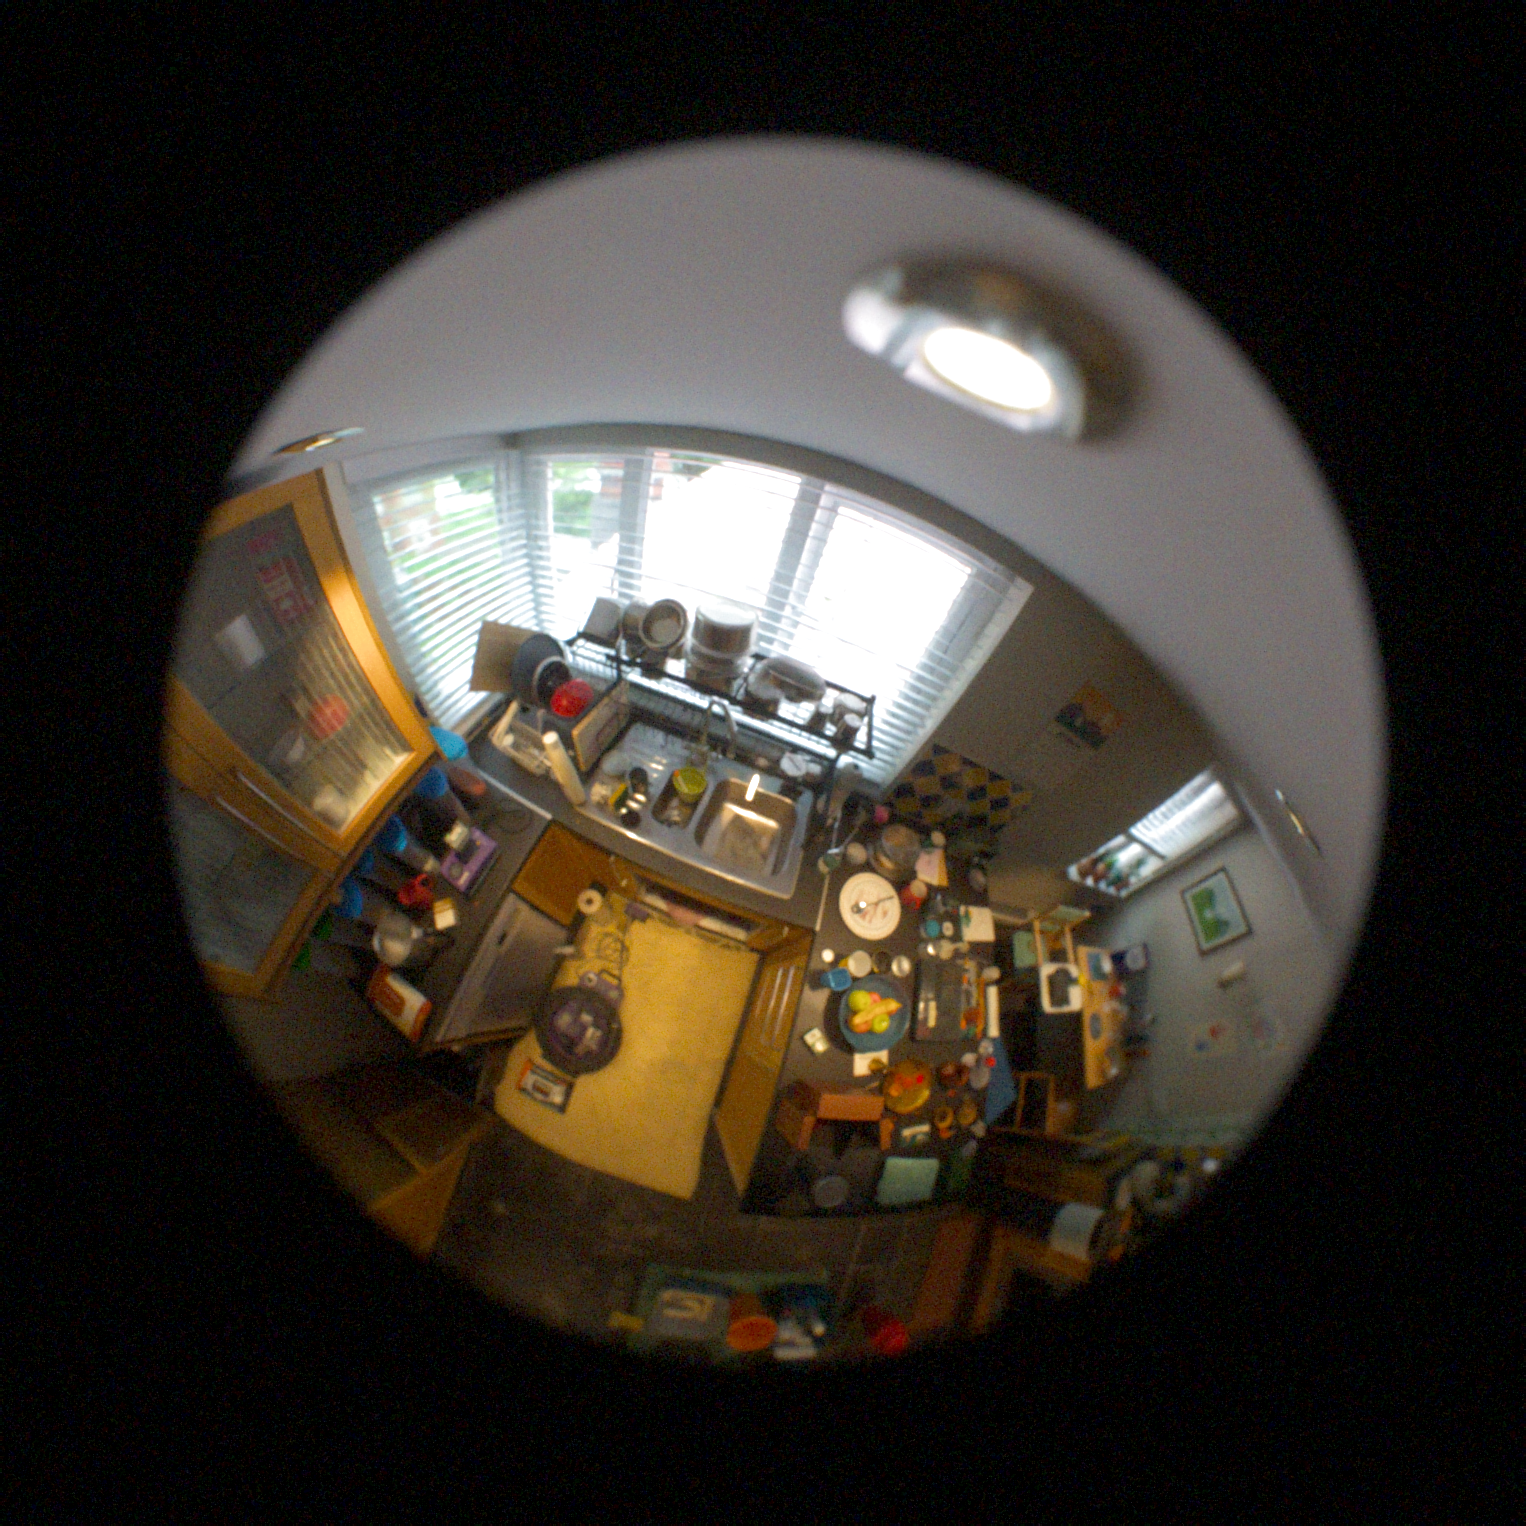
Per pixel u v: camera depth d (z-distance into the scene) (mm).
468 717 998
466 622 834
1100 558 195
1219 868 732
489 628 810
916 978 891
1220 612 71
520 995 892
